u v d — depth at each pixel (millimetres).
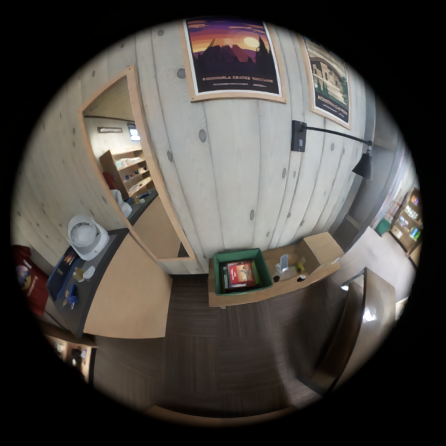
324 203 570
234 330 691
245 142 370
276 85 178
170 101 239
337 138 271
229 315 814
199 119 305
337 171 403
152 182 451
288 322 628
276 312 742
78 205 461
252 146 381
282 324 632
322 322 481
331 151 332
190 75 163
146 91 184
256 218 641
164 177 453
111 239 543
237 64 132
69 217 515
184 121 304
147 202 518
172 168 430
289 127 305
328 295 658
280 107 251
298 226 710
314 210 612
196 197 535
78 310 151
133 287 568
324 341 322
